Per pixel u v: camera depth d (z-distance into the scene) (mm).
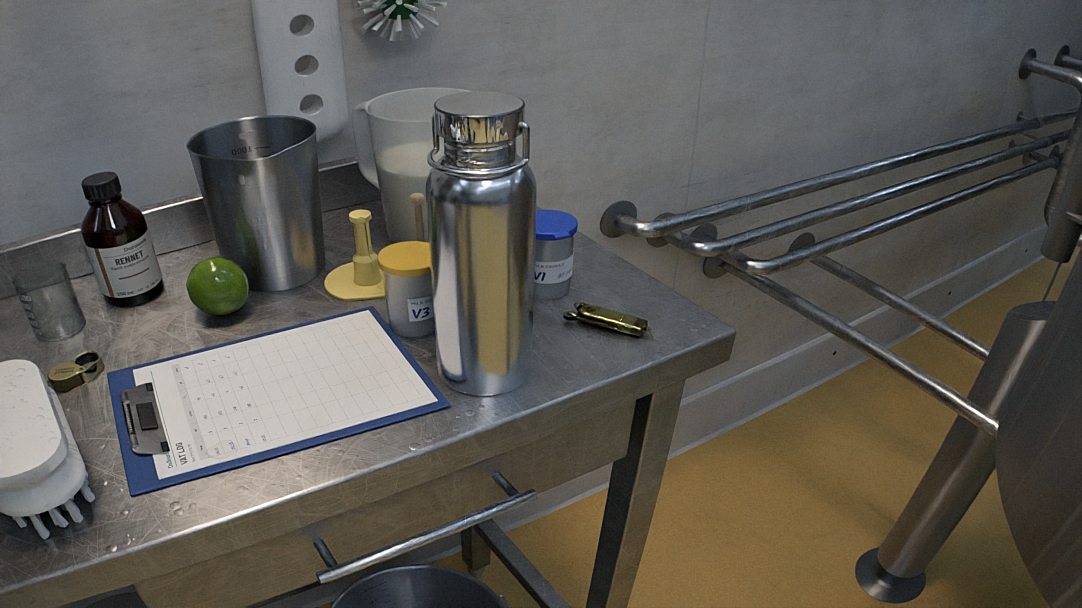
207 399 590
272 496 506
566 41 989
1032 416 743
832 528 1490
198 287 659
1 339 674
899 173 1600
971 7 1411
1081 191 813
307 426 562
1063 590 616
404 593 1211
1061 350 704
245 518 495
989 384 1012
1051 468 668
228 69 800
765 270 1258
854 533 1471
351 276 746
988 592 1288
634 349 639
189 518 488
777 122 1288
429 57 910
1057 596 623
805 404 1840
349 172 865
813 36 1212
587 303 701
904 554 1255
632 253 1290
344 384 604
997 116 1729
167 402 587
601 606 949
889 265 1812
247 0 765
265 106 847
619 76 1065
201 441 548
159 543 471
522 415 575
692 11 1058
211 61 785
